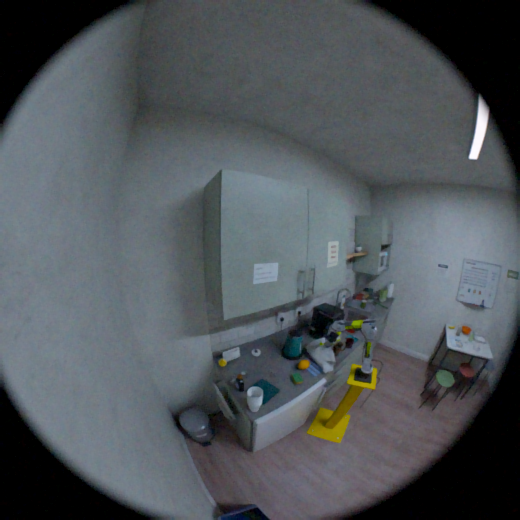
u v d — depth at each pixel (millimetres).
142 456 151
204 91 611
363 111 612
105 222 525
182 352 977
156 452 246
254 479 382
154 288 857
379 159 1186
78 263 297
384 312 1546
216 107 785
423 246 1445
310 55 308
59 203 186
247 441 679
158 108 667
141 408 418
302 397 736
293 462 535
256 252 776
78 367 171
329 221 1044
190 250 946
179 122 767
